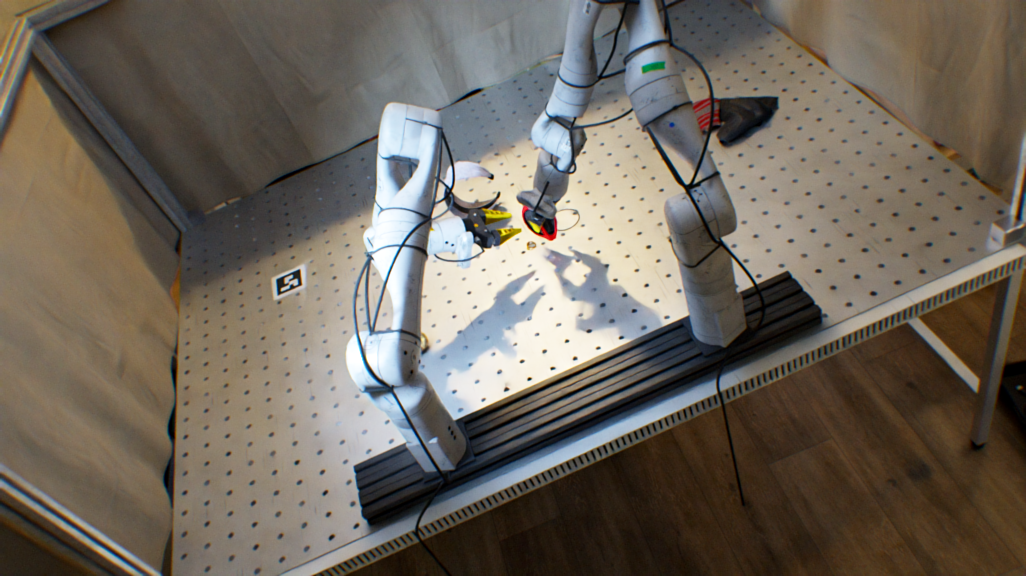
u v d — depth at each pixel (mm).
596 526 2213
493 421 1530
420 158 1443
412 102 2400
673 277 1695
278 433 1731
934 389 2189
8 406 1325
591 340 1646
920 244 1562
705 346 1494
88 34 2024
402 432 1406
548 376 1616
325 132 2375
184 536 1629
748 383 1489
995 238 1513
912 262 1539
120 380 1729
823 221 1676
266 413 1782
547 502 2308
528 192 1662
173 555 1593
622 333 1634
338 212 2225
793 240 1669
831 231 1651
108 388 1656
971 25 1480
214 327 2044
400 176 1528
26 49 1842
